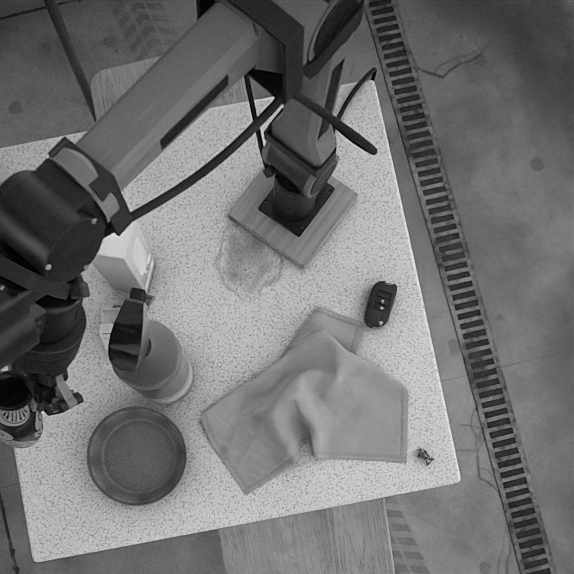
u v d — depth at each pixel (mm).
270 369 803
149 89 370
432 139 1600
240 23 374
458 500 1548
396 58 1613
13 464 1552
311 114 573
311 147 628
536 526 1541
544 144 1603
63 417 817
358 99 843
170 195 411
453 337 1572
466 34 1620
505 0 1625
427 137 1600
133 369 572
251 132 421
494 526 1544
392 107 1608
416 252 1585
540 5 1626
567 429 1559
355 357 797
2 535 1541
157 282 827
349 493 811
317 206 818
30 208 348
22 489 812
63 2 1624
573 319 1575
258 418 795
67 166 352
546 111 1607
